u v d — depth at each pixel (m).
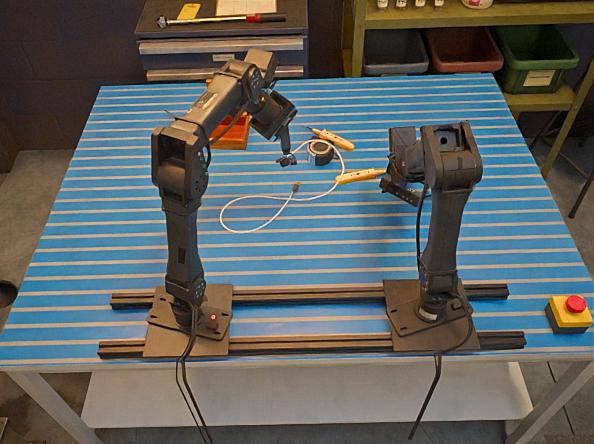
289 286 1.258
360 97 1.762
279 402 1.594
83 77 2.448
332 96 1.771
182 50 1.795
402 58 2.253
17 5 2.180
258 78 1.027
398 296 1.186
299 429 1.763
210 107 0.932
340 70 2.381
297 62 1.868
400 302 1.175
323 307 1.215
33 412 1.832
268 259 1.315
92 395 1.629
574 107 2.018
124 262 1.323
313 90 1.798
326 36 2.287
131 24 2.245
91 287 1.275
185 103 1.772
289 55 1.847
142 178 1.530
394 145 1.217
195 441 1.747
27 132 2.701
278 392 1.615
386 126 1.654
